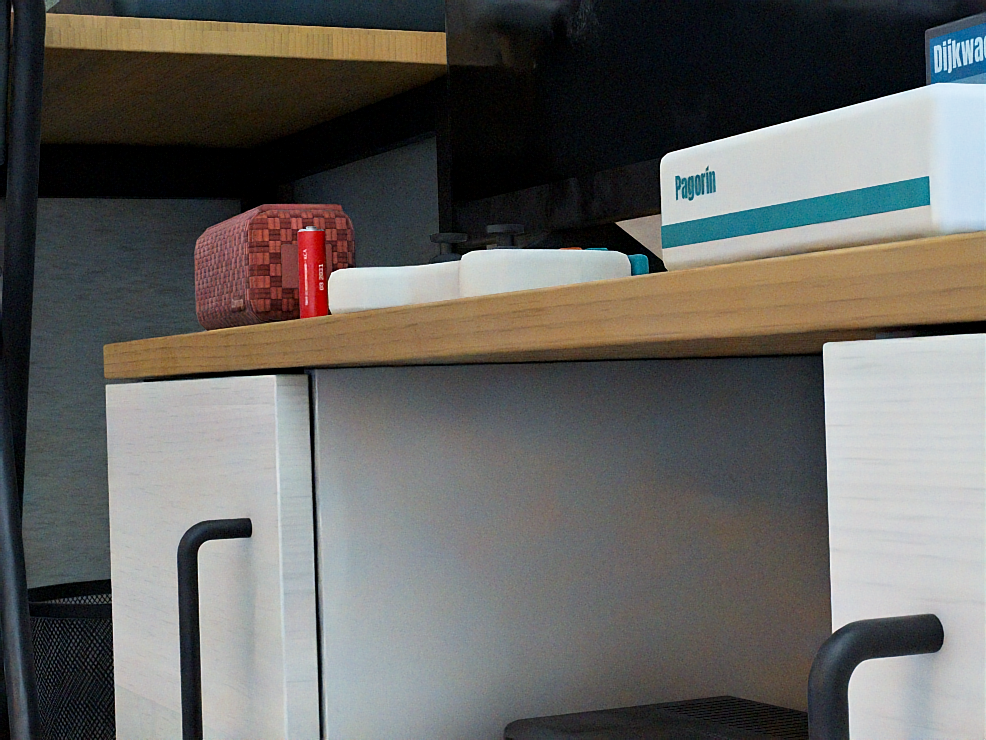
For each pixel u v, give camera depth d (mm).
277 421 972
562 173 1120
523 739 954
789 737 901
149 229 2099
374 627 988
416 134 1686
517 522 1021
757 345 758
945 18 815
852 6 872
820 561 1096
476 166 1222
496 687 1014
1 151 1425
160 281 2103
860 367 542
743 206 660
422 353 809
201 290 1225
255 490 1002
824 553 1098
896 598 530
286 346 955
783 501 1087
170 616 1142
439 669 1001
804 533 1092
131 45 1469
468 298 769
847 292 546
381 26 1574
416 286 955
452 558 1006
